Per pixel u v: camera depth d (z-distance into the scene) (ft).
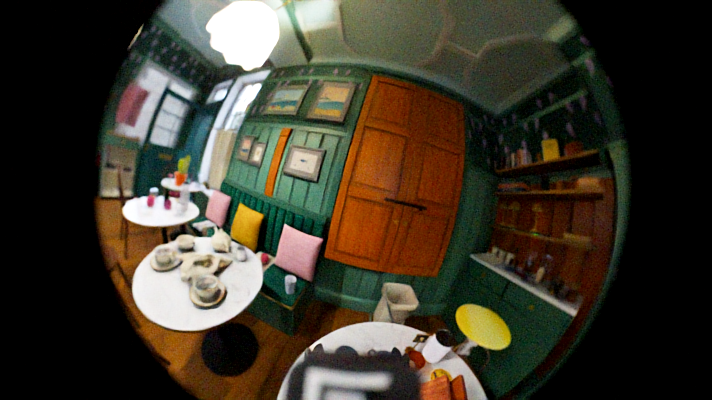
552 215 1.213
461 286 2.750
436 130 3.501
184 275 0.462
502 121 3.299
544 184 1.423
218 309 0.505
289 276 2.125
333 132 3.626
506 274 1.546
